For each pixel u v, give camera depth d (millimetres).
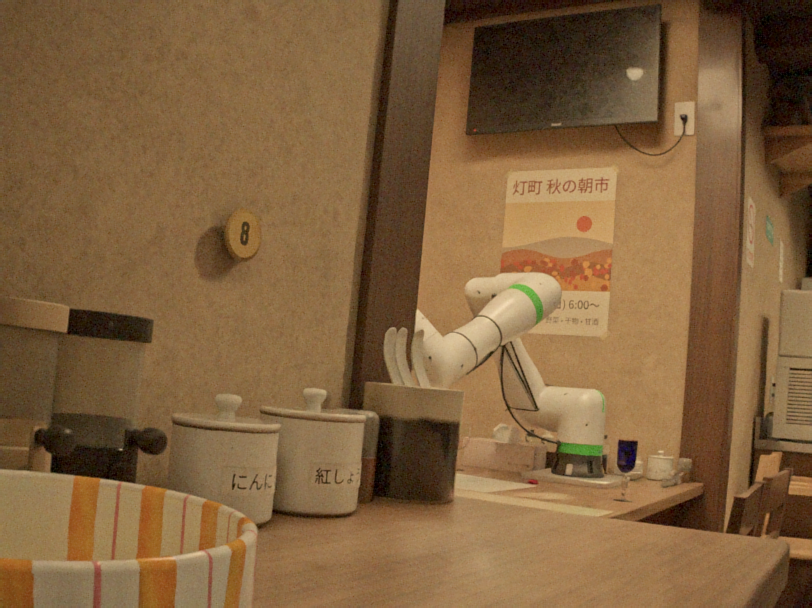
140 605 118
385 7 818
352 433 610
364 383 751
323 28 732
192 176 604
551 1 3028
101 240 534
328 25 738
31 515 187
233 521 169
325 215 747
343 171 768
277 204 689
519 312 2087
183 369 603
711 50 2718
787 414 3117
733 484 2790
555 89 2879
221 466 514
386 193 811
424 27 862
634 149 2833
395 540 535
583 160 2925
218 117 624
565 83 2862
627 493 2143
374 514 633
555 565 495
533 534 601
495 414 2979
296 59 702
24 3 468
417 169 860
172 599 123
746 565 525
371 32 798
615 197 2847
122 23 537
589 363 2826
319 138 735
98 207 531
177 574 124
